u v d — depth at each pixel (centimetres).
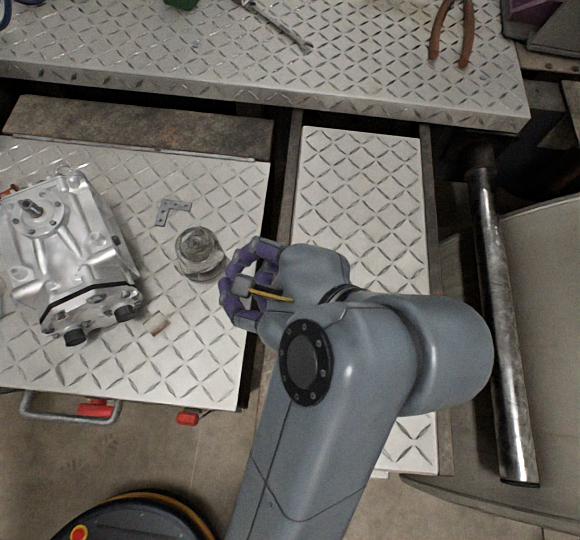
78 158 76.5
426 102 74.5
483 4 88.4
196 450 140.2
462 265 89.0
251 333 79.3
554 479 61.3
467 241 89.4
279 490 21.3
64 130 79.0
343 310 20.6
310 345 19.5
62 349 61.2
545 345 68.7
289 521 20.6
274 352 59.5
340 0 86.2
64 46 75.7
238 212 73.3
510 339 69.2
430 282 65.7
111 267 55.7
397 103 74.4
